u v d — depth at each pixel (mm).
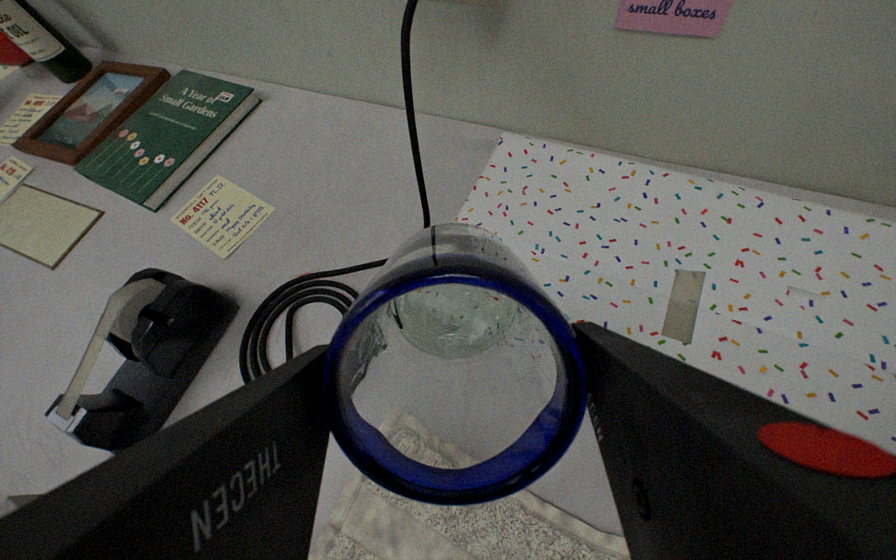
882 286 255
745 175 377
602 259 298
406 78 275
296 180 482
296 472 98
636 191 319
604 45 330
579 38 335
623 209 315
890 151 304
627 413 86
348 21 429
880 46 254
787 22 264
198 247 459
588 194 328
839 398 229
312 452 108
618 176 328
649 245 297
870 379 232
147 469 60
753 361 247
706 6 274
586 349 113
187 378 369
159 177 498
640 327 270
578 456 291
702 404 63
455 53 403
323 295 397
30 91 715
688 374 76
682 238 294
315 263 418
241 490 75
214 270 438
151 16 585
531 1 326
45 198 550
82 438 309
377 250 412
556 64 364
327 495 309
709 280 276
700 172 386
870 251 265
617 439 94
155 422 350
